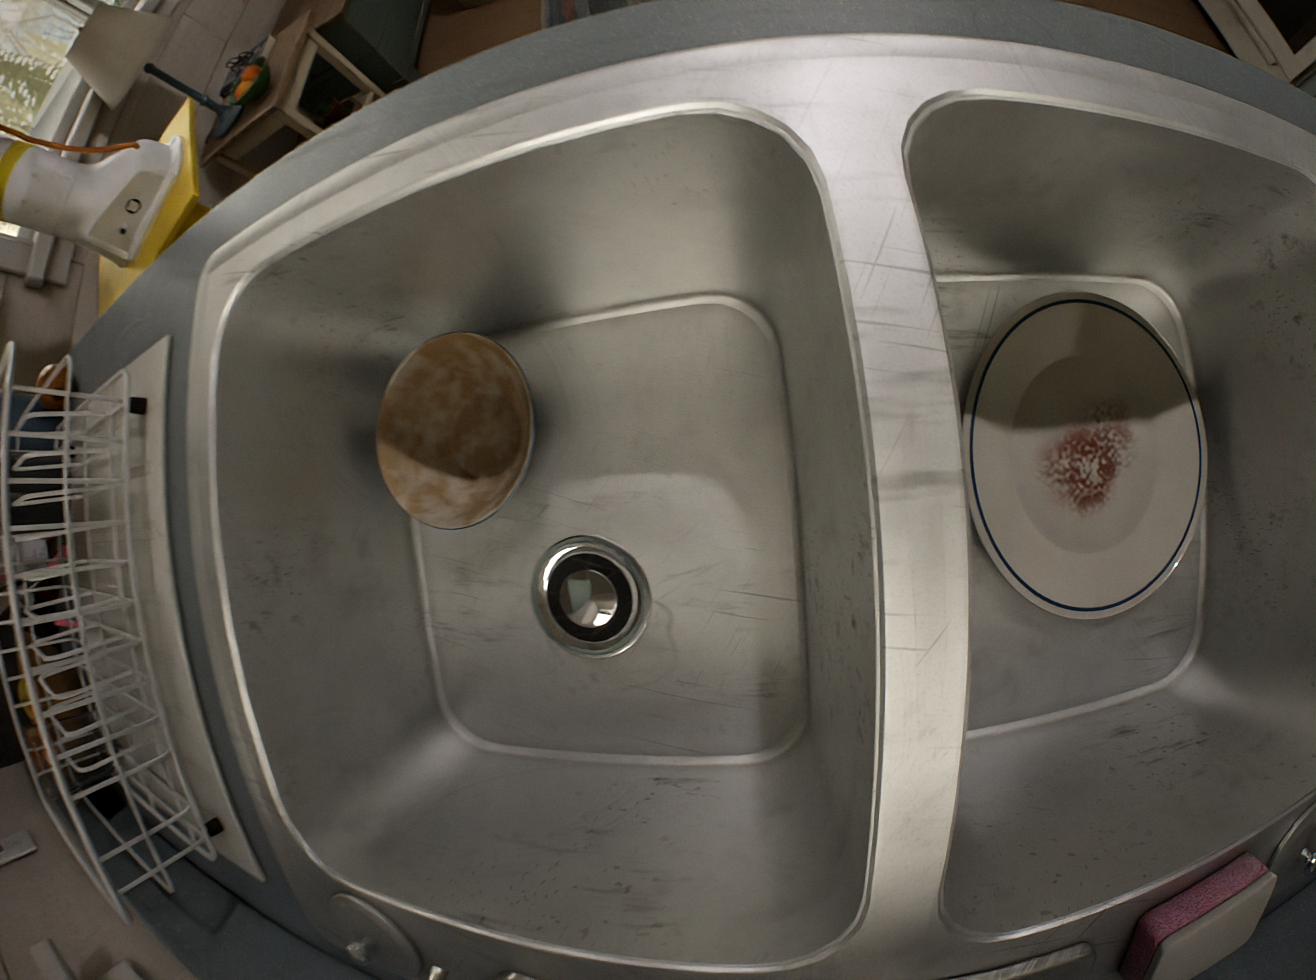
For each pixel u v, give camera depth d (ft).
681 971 0.565
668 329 1.225
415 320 1.136
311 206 0.693
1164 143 0.456
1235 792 0.469
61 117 1.281
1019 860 0.619
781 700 1.173
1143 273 0.933
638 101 0.574
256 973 0.588
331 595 1.035
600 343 1.259
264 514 0.872
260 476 0.870
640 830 0.948
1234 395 0.772
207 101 2.200
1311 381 0.503
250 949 0.659
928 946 0.492
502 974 0.618
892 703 0.517
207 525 0.750
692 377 1.215
